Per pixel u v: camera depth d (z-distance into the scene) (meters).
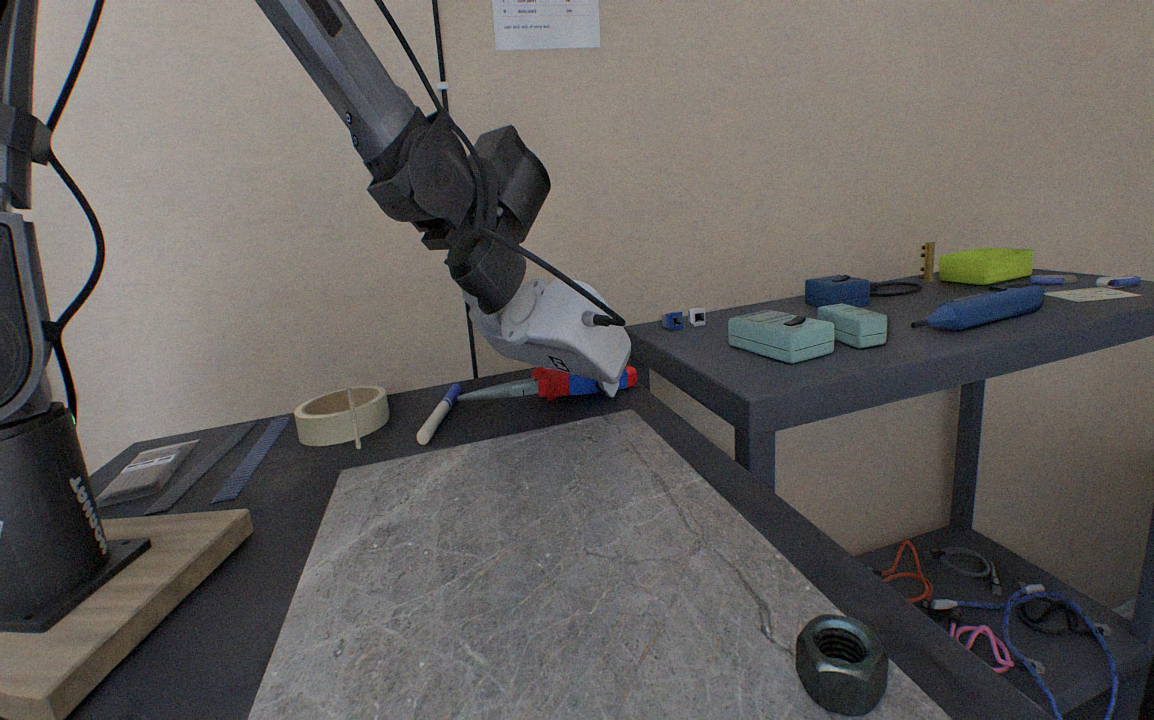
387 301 0.733
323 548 0.356
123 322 0.656
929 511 1.066
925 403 1.011
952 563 0.947
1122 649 0.730
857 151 0.876
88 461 0.673
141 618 0.290
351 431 0.546
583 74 0.744
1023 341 0.548
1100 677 0.702
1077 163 1.004
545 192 0.515
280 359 0.711
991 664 0.745
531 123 0.739
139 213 0.640
